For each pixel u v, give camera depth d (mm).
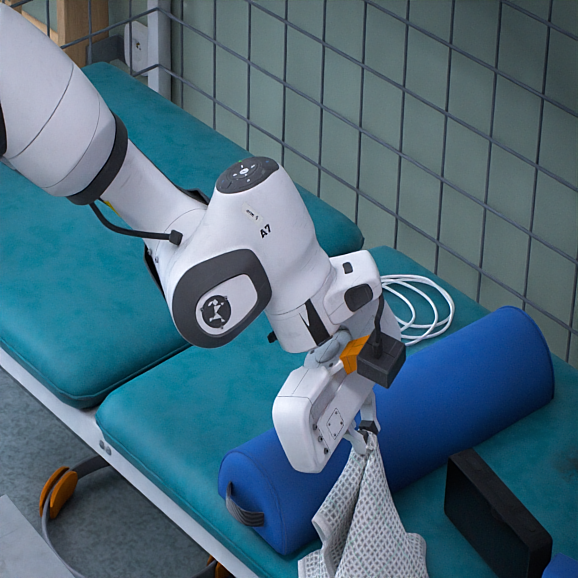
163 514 3059
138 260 2661
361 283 1924
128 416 2389
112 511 3066
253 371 2448
